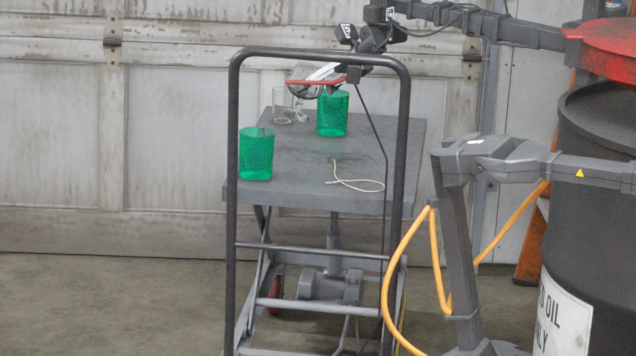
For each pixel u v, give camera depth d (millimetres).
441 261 4498
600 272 2499
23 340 3864
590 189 2491
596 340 2534
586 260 2523
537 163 1646
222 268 4416
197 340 3922
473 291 1761
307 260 4092
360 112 4347
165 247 4453
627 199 2427
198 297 4197
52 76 4277
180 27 4229
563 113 2570
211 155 4374
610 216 2460
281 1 4215
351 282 3838
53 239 4431
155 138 4351
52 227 4418
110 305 4111
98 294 4180
